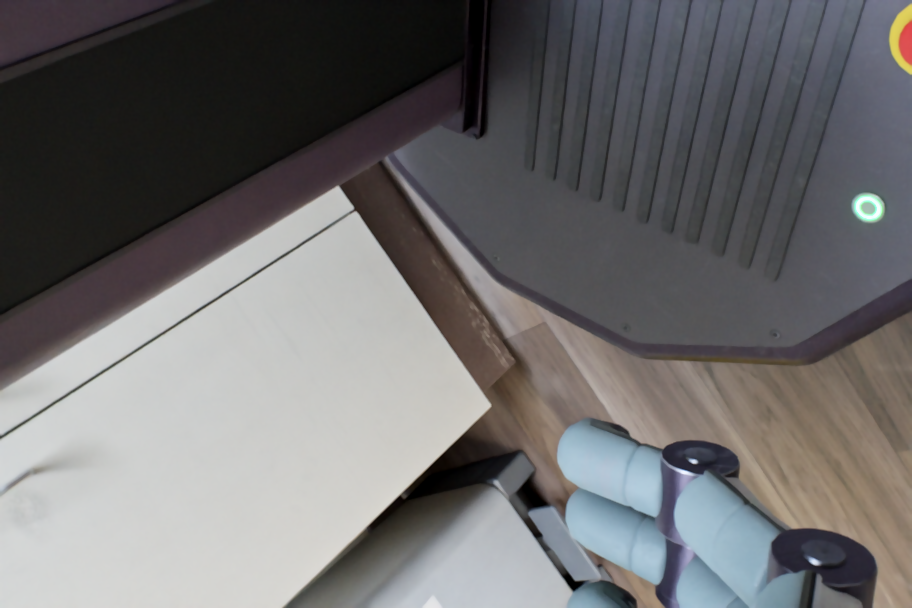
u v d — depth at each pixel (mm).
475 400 1237
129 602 924
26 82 462
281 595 1013
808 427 1103
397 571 1281
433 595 1279
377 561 1363
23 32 450
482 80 779
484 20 746
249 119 595
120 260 558
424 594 1273
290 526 1042
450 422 1205
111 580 921
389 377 1171
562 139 768
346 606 1258
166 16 511
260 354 1080
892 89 591
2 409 909
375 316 1186
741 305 744
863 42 587
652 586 1436
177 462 991
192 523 981
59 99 480
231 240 631
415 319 1220
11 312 509
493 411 1455
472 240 894
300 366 1105
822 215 663
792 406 1101
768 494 1195
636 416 1269
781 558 139
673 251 757
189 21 526
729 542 150
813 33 601
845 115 617
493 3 741
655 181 733
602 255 805
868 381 1022
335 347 1140
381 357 1173
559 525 1371
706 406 1183
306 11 597
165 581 949
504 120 795
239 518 1011
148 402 991
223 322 1066
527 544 1403
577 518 193
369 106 689
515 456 1447
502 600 1346
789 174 662
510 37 748
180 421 1005
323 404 1108
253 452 1042
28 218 494
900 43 565
